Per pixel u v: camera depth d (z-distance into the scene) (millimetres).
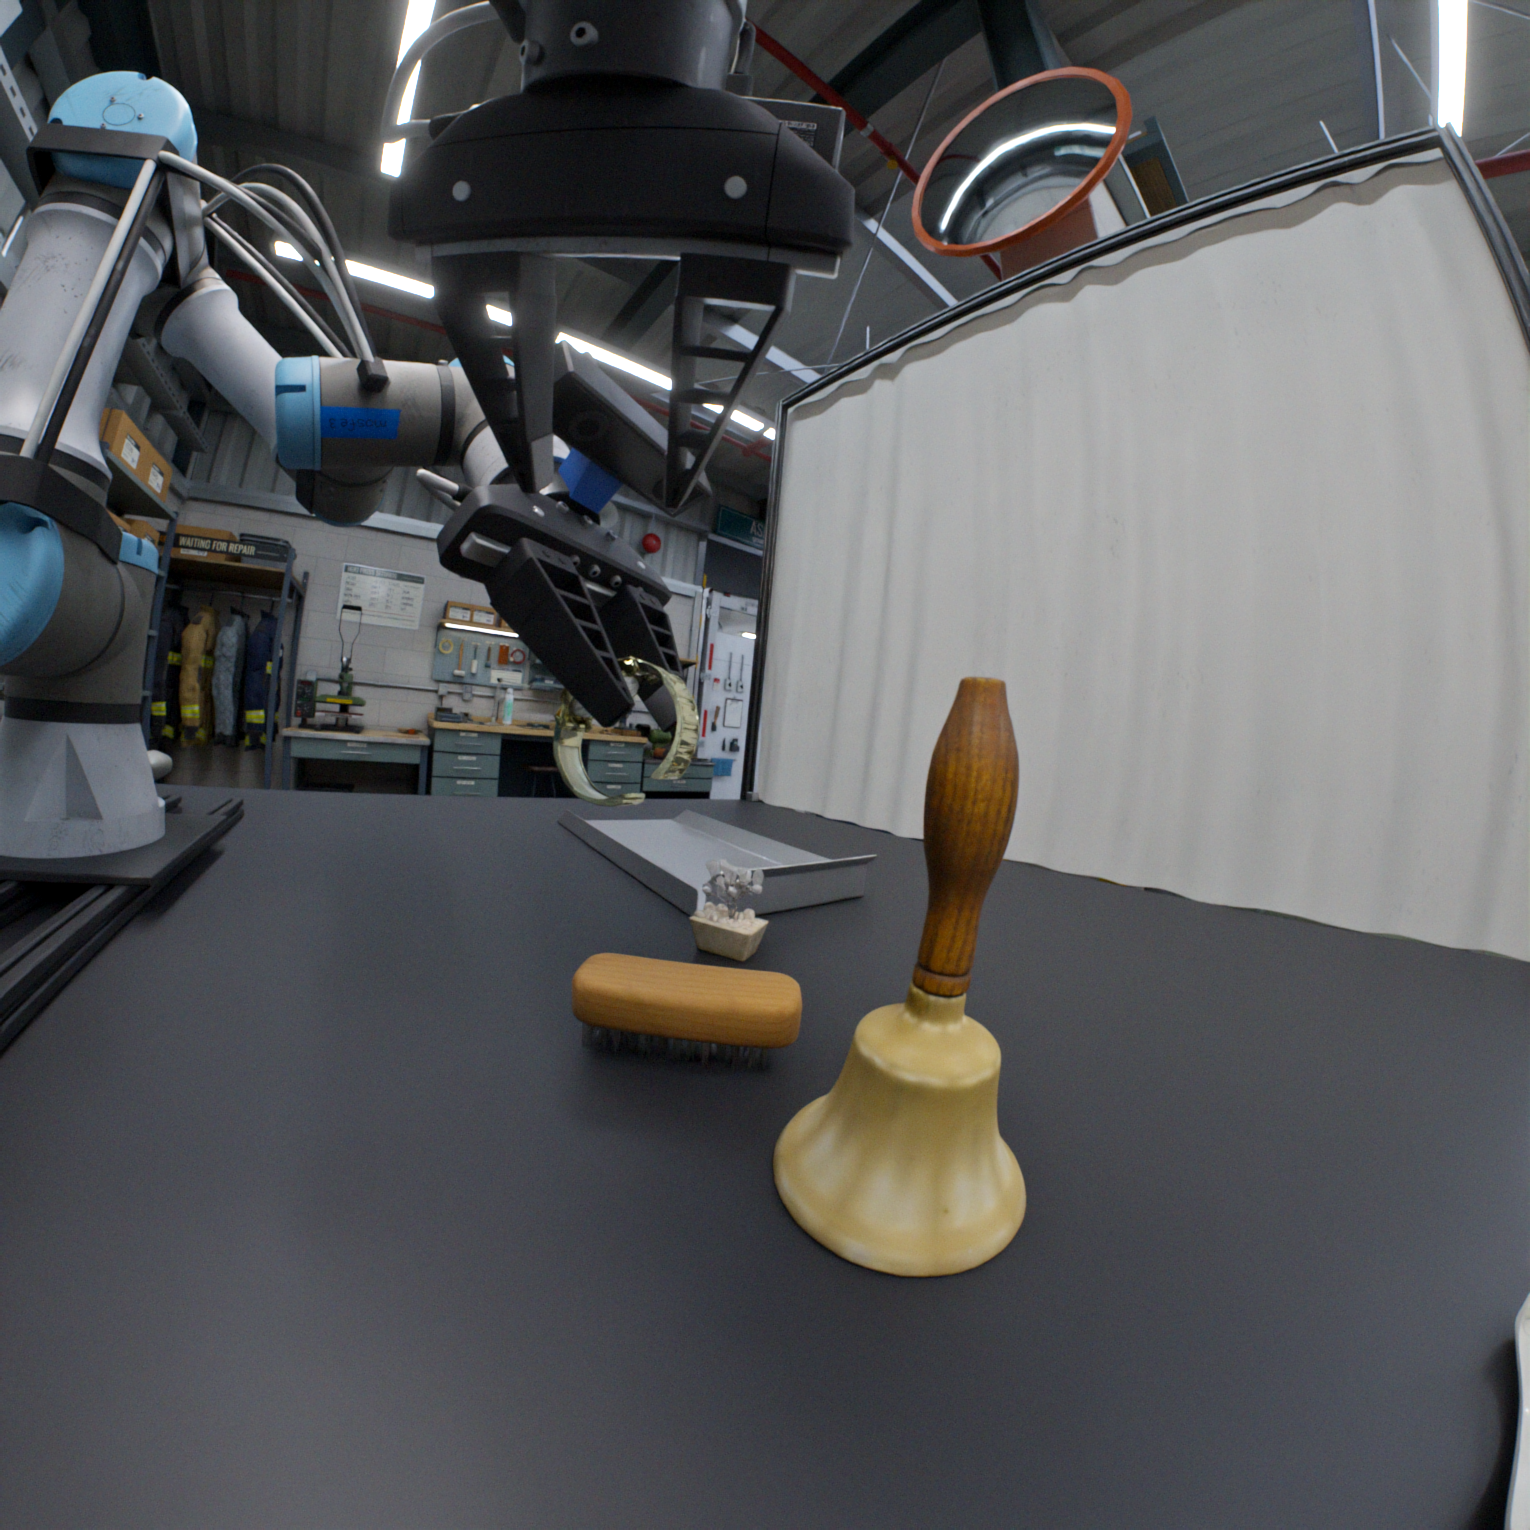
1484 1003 173
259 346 241
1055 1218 115
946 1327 84
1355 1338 50
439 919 301
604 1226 111
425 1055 170
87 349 114
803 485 1049
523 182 100
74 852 189
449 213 104
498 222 107
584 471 240
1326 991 234
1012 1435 56
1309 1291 68
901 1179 114
